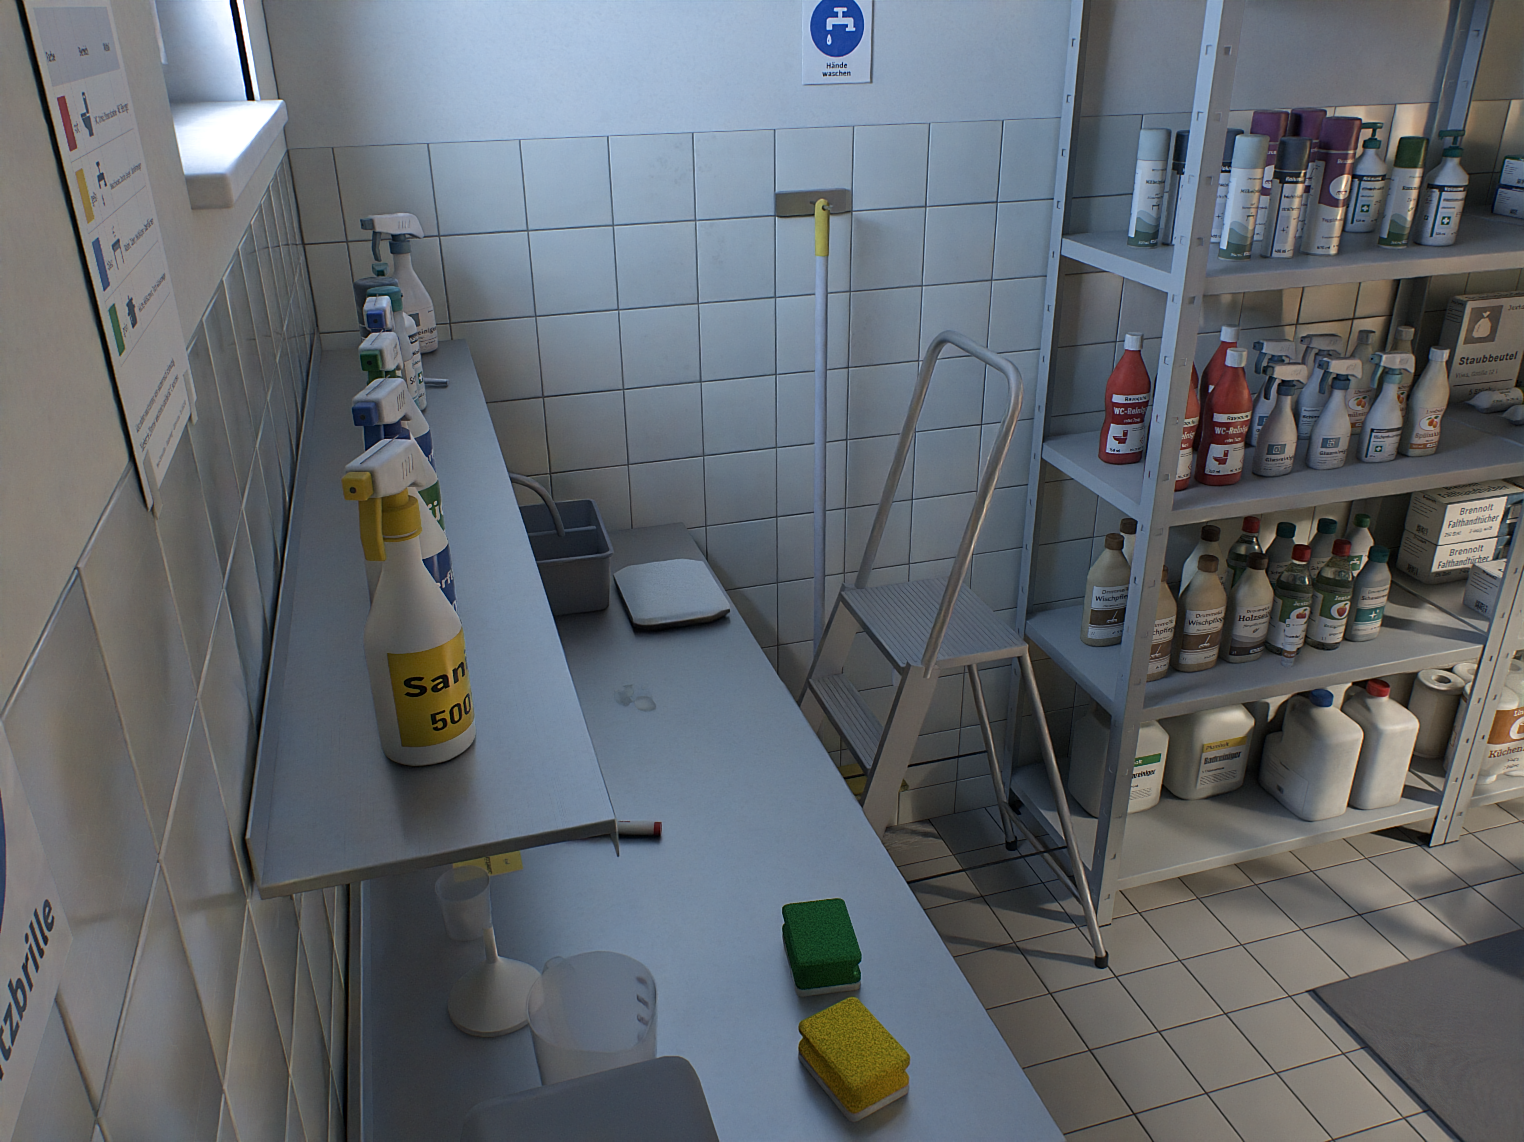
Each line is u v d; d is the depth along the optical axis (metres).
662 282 2.224
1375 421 2.390
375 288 1.433
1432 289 2.756
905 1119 1.111
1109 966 2.508
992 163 2.319
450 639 0.880
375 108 1.968
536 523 2.201
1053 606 2.806
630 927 1.345
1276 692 2.485
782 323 2.325
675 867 1.438
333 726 0.958
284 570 1.130
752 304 2.292
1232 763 2.799
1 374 0.446
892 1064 1.113
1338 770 2.694
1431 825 2.921
